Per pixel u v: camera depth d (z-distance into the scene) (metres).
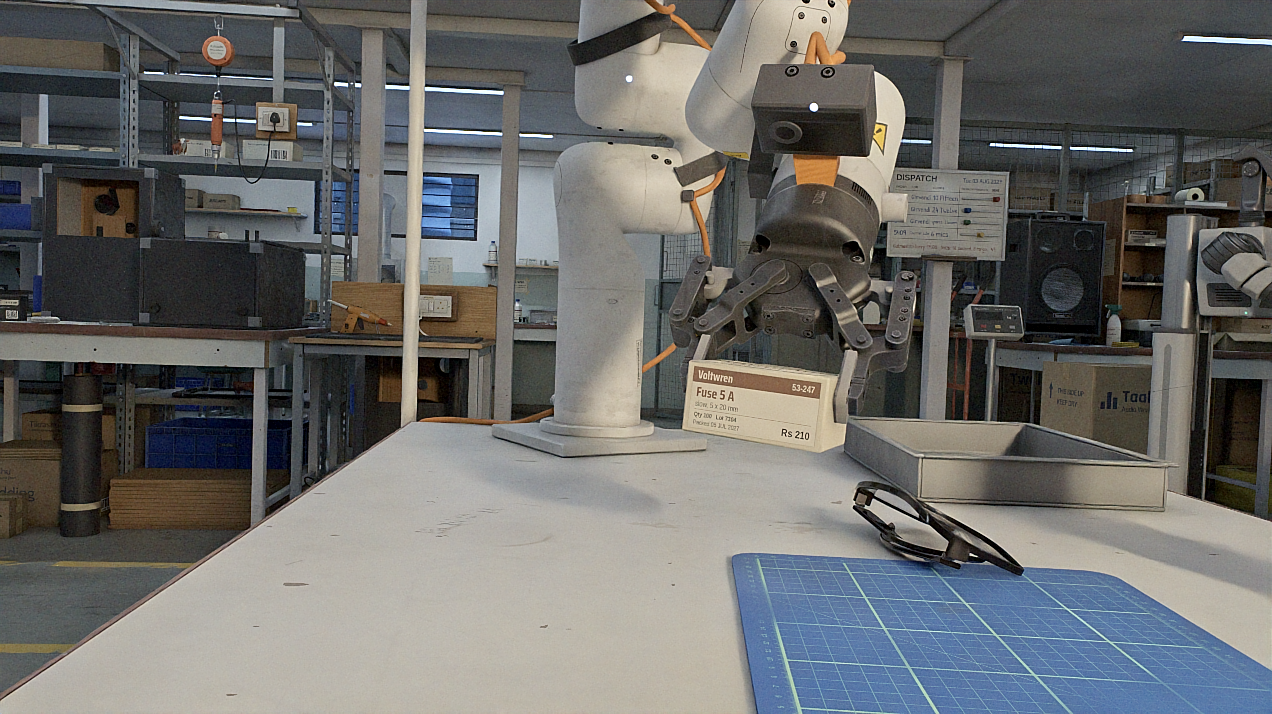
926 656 0.419
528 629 0.442
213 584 0.496
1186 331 2.992
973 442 1.078
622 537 0.631
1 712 0.339
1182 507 0.820
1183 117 6.450
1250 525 0.754
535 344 8.658
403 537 0.610
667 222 1.062
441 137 8.130
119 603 2.921
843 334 0.556
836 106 0.555
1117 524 0.736
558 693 0.370
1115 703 0.375
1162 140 7.233
